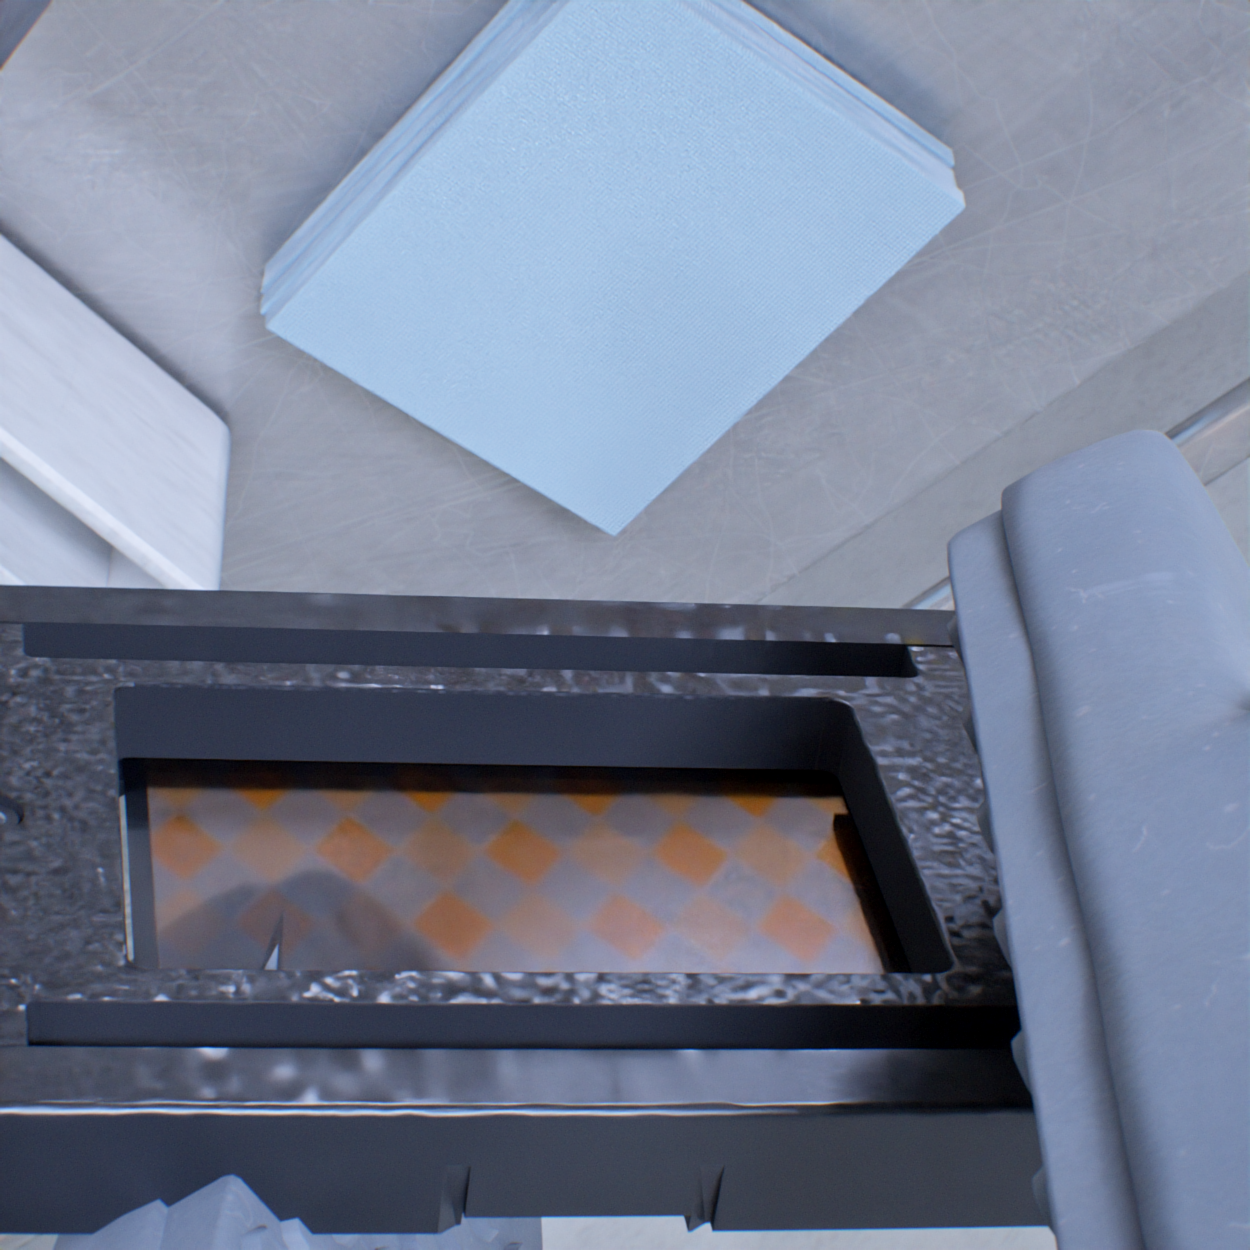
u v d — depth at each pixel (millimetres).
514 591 575
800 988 154
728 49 485
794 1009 153
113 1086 141
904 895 165
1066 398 675
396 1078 144
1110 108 513
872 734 174
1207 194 524
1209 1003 113
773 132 495
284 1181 144
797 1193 148
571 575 573
